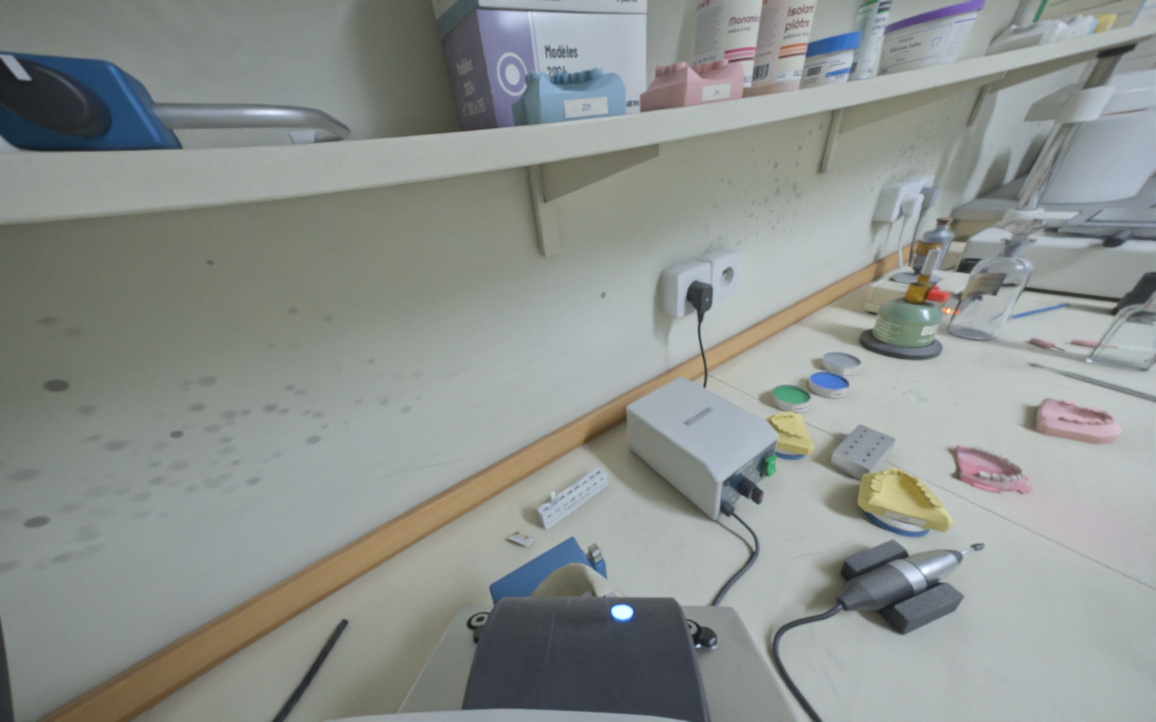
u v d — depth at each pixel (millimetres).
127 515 362
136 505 363
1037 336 806
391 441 473
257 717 399
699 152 590
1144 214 891
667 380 734
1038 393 669
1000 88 1040
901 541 473
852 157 841
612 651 80
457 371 489
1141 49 1341
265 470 408
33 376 305
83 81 146
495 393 535
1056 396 660
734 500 517
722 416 549
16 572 341
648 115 238
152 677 411
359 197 367
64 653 379
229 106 174
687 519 519
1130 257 849
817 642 395
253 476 404
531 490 587
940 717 351
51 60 142
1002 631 398
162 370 337
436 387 480
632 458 621
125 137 153
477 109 325
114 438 339
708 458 485
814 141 744
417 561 510
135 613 395
